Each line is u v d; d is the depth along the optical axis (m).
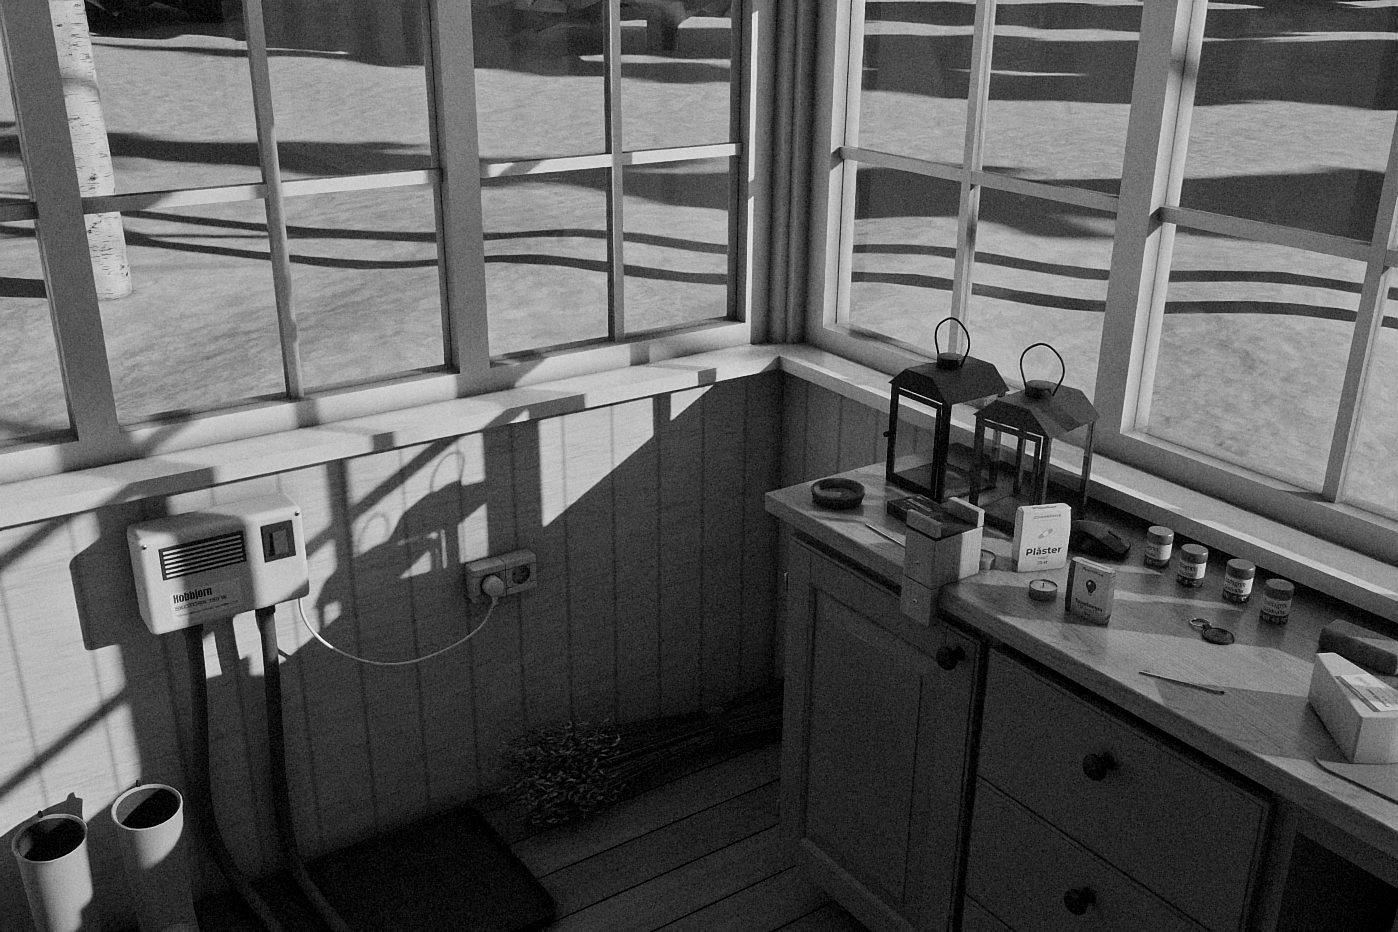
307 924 2.337
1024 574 1.874
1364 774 1.420
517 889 2.429
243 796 2.382
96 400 2.057
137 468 2.079
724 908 2.393
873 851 2.134
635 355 2.617
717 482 2.798
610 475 2.631
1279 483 1.946
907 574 1.861
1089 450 2.007
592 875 2.474
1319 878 1.557
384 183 2.237
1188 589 1.835
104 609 2.132
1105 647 1.680
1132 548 1.960
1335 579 1.761
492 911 2.373
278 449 2.163
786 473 2.878
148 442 2.124
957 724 1.895
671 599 2.827
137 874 2.083
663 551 2.772
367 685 2.459
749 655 3.016
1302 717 1.530
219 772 2.340
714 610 2.909
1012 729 1.801
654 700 2.890
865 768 2.106
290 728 2.394
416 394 2.370
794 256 2.701
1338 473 1.863
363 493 2.332
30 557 2.040
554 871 2.485
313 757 2.441
